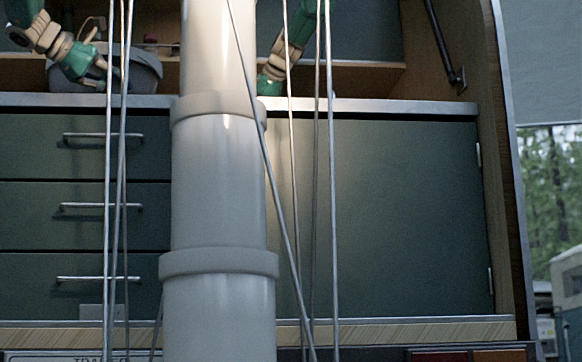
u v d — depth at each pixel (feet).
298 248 4.269
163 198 4.766
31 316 4.476
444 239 4.923
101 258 4.619
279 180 4.890
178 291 3.508
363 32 6.945
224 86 3.791
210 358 3.373
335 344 3.204
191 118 3.735
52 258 4.582
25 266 4.549
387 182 4.978
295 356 4.299
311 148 4.975
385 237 4.877
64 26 6.945
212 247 3.481
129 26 3.551
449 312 4.798
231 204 3.606
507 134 4.876
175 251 3.537
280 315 4.663
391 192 4.963
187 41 3.918
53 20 7.339
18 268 4.540
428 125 5.122
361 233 4.865
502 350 4.362
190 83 3.837
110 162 4.785
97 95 4.860
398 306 4.768
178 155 3.744
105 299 3.280
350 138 5.027
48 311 4.496
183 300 3.480
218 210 3.585
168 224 4.726
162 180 4.806
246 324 3.450
